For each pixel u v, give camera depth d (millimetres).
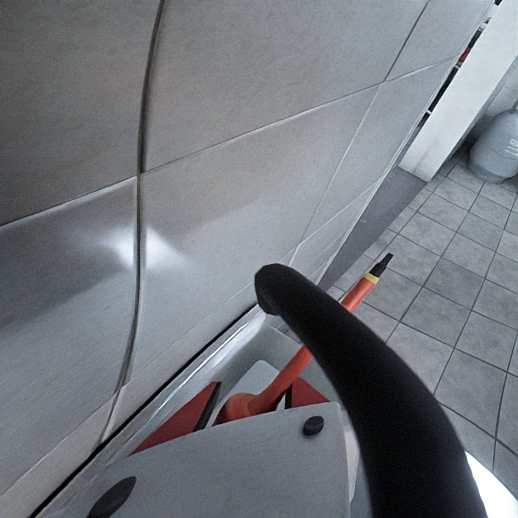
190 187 149
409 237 1432
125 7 78
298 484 76
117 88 89
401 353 905
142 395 239
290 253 375
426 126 1787
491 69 1621
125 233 122
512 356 1011
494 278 1370
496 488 320
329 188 352
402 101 389
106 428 227
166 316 191
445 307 1143
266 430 90
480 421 784
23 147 73
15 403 131
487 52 1608
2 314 98
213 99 132
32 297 101
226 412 123
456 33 407
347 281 1103
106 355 160
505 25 1555
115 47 82
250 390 311
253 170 195
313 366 358
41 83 69
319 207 362
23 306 101
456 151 2303
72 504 79
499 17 1555
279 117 187
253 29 130
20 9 59
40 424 155
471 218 1712
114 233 116
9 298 95
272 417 95
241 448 85
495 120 2039
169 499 76
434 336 1006
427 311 1100
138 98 98
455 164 2149
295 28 153
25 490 188
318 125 239
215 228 190
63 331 123
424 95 464
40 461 180
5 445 145
